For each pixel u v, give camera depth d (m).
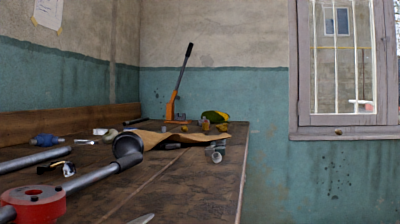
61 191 0.324
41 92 0.906
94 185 0.460
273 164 1.616
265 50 1.652
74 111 1.042
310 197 1.573
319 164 1.574
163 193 0.437
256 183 1.626
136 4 1.708
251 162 1.637
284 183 1.601
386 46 1.632
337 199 1.547
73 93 1.089
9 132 0.725
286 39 1.636
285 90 1.625
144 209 0.371
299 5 1.717
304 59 1.699
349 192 1.537
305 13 1.709
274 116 1.628
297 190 1.587
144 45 1.769
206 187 0.470
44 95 0.921
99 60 1.290
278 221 1.595
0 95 0.732
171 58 1.738
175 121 1.457
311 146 1.587
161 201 0.403
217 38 1.699
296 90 1.711
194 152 0.756
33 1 0.857
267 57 1.649
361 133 1.613
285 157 1.607
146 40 1.768
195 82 1.709
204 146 0.843
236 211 0.368
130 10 1.623
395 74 1.615
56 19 0.977
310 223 1.564
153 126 1.322
